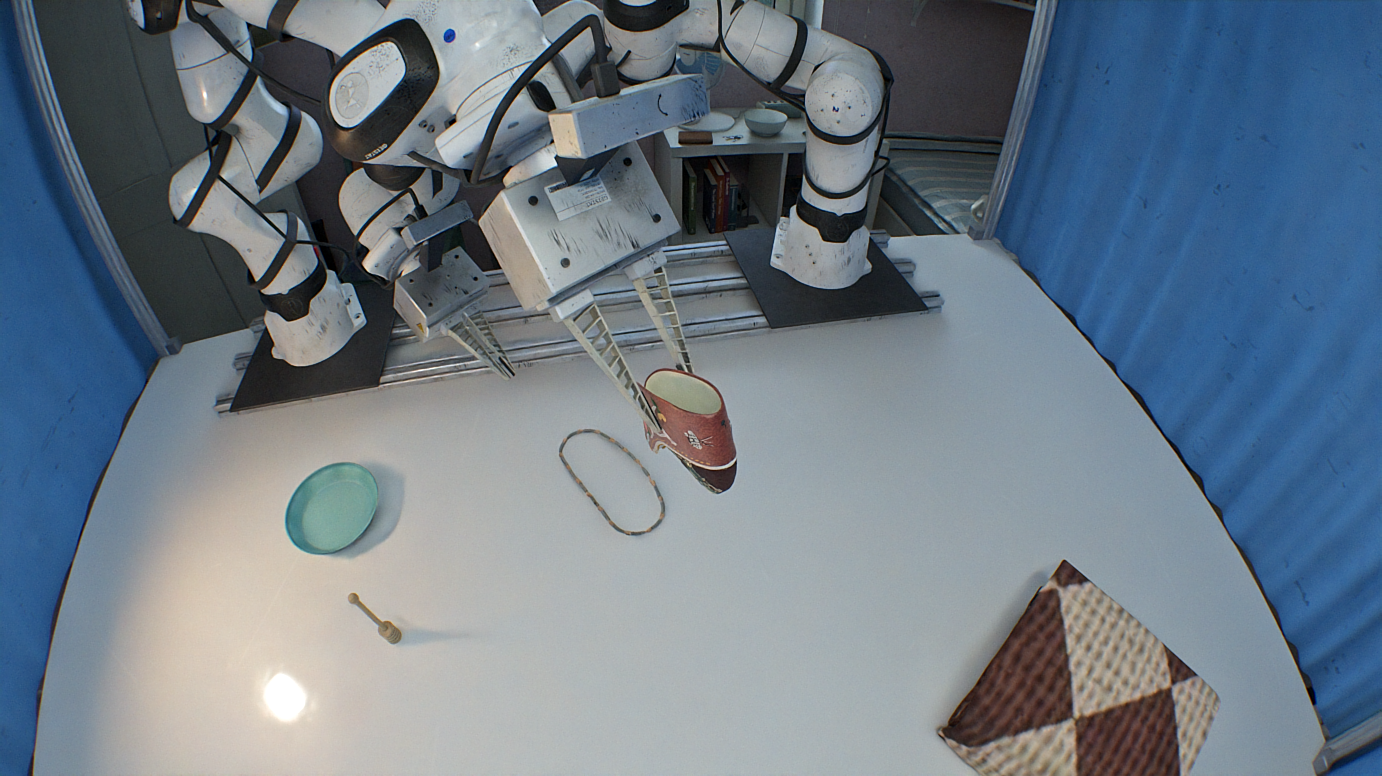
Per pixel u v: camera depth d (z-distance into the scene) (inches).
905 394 32.73
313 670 20.73
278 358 33.19
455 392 32.94
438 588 24.21
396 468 28.95
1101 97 29.98
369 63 12.14
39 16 28.90
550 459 29.56
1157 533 24.86
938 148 81.37
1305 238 17.01
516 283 14.91
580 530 26.62
